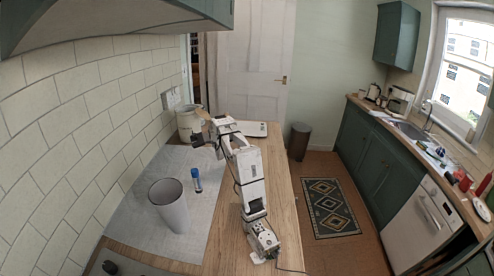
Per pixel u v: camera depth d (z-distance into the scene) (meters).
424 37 0.929
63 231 0.214
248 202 0.356
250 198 0.345
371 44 1.535
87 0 0.086
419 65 1.112
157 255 0.344
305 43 1.654
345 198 1.626
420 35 0.975
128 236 0.369
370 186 1.404
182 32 0.672
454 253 0.518
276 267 0.335
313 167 2.082
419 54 1.072
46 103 0.184
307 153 2.343
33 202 0.146
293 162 2.161
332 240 1.231
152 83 0.624
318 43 1.636
